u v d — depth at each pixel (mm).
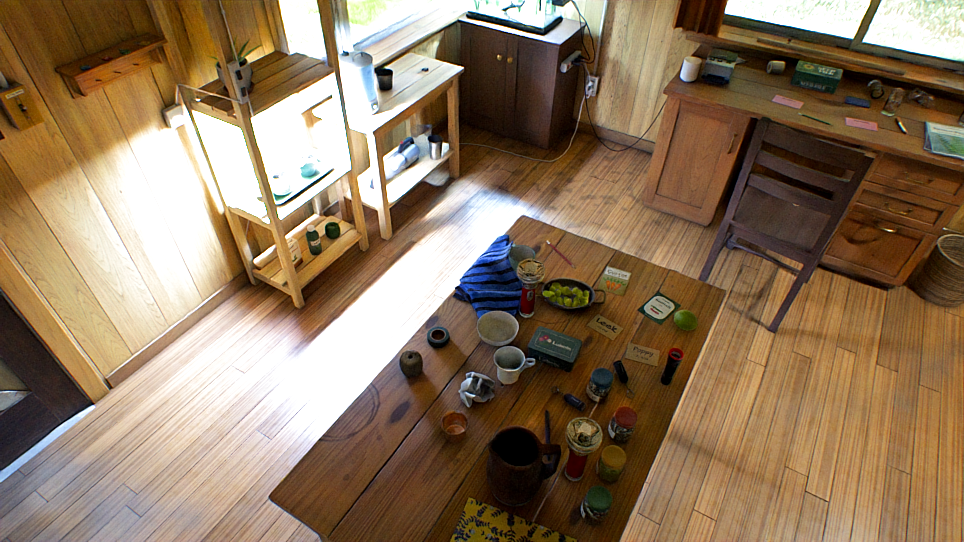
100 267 2192
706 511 2083
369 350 2592
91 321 2244
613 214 3305
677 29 3234
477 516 1312
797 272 2683
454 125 3281
